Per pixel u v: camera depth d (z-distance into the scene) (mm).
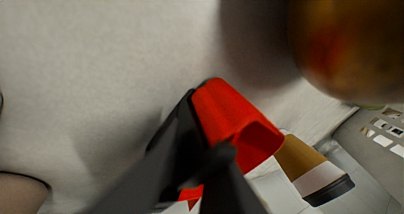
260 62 101
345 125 317
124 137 108
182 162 63
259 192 333
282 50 100
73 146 96
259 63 102
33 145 84
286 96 144
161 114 104
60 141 90
